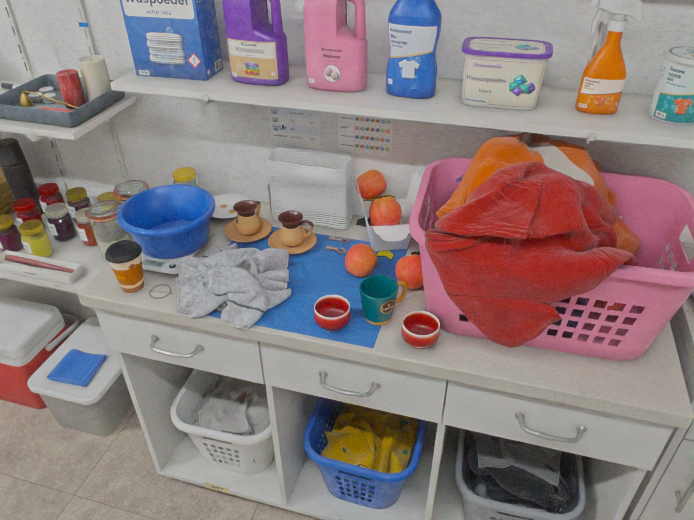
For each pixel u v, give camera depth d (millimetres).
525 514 1501
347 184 1540
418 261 1356
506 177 1050
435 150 1498
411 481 1861
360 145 1549
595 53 1249
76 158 1869
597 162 1316
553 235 1023
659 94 1128
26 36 1652
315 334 1272
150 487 1960
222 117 1623
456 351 1226
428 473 1884
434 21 1159
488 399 1242
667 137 1082
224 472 1894
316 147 1591
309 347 1271
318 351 1270
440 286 1185
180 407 1821
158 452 1860
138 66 1389
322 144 1582
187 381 1876
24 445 2103
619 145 1358
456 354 1219
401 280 1369
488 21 1283
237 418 1854
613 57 1111
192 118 1653
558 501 1522
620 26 1079
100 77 1533
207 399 1911
